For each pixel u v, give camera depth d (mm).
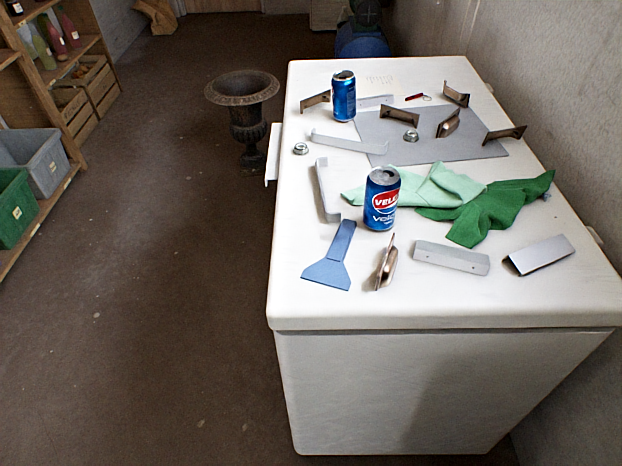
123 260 1880
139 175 2354
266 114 2824
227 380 1449
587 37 893
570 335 689
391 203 714
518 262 685
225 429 1329
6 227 1807
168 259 1876
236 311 1658
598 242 767
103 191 2257
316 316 650
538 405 1118
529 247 702
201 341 1564
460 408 938
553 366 776
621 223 803
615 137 815
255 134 2103
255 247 1913
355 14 2385
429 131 1013
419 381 829
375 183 692
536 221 777
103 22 3382
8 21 1812
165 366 1495
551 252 701
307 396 890
